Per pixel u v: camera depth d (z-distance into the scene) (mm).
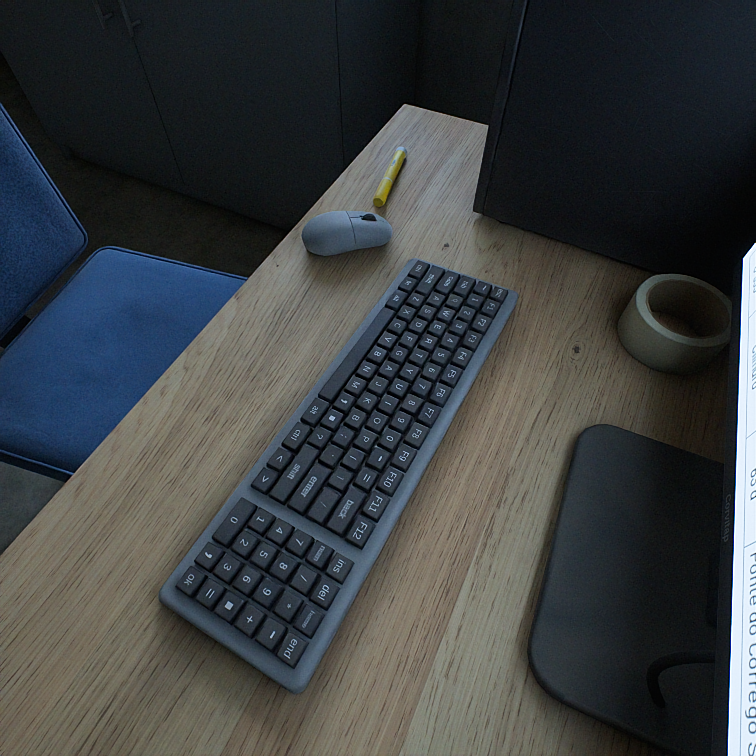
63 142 1876
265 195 1604
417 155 746
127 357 876
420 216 668
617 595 390
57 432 789
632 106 485
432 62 1565
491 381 522
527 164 577
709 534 418
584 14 451
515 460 473
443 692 369
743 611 269
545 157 562
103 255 1018
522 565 419
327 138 1336
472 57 1503
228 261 1667
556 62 489
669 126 483
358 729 356
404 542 429
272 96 1315
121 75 1497
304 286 596
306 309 576
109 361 867
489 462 471
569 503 432
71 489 454
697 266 570
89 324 903
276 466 446
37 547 425
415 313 550
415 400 480
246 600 388
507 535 433
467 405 506
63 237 950
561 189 580
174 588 395
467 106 1618
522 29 484
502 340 552
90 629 391
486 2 1384
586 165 547
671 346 498
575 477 445
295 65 1219
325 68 1190
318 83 1228
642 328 513
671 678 358
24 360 857
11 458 776
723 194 504
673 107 470
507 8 1372
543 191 592
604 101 494
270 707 363
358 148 1441
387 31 1340
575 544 412
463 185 706
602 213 578
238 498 436
